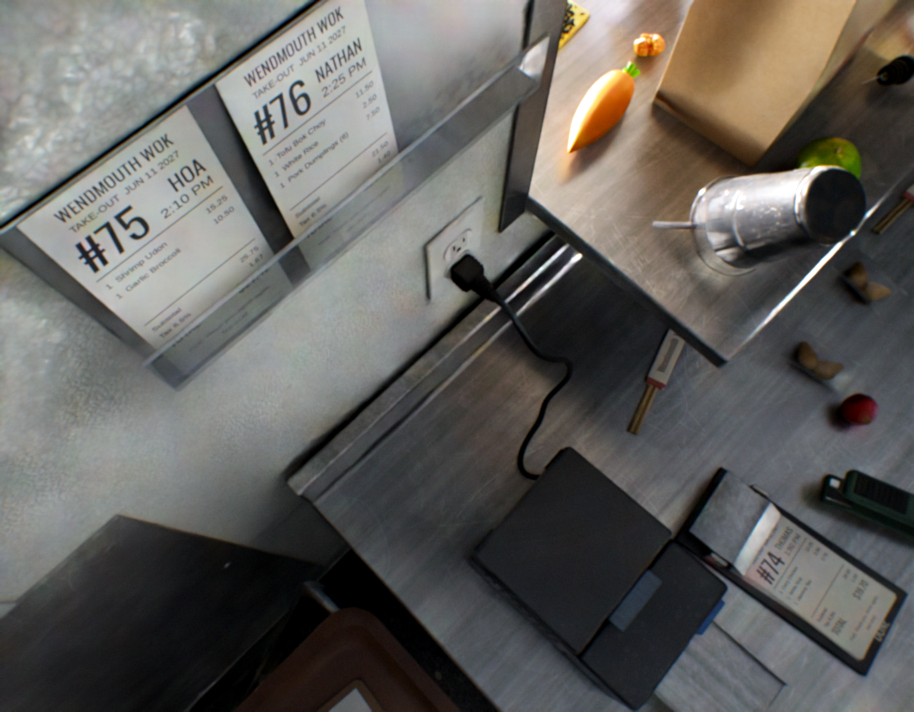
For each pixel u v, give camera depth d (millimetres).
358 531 806
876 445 838
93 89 260
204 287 370
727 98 673
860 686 755
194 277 360
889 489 767
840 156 665
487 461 832
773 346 879
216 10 274
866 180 707
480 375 868
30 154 260
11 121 246
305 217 392
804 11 562
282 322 504
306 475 748
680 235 688
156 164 298
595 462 832
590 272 914
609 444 839
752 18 598
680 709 674
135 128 286
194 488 607
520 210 709
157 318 360
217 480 634
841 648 761
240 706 791
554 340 883
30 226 275
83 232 294
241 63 296
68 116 260
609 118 691
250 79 304
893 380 864
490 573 661
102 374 389
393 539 803
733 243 619
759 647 766
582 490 683
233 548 819
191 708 1394
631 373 868
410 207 525
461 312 832
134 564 622
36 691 672
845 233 558
